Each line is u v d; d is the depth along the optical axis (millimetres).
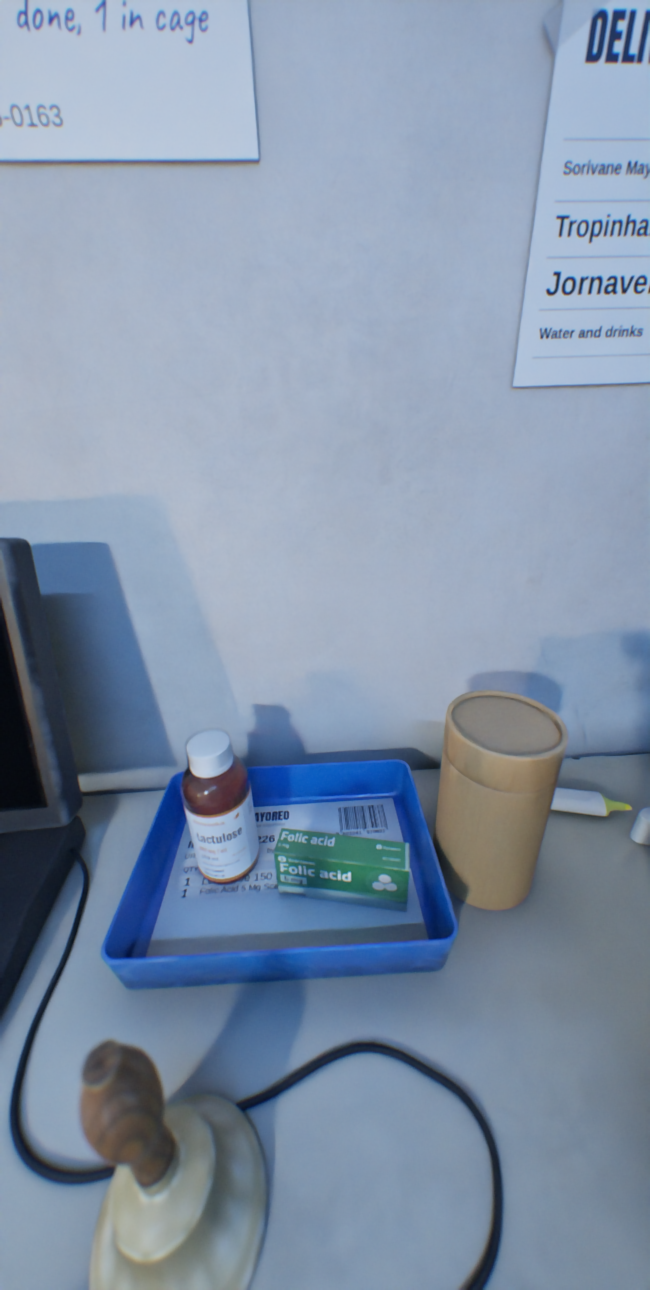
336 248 295
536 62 264
